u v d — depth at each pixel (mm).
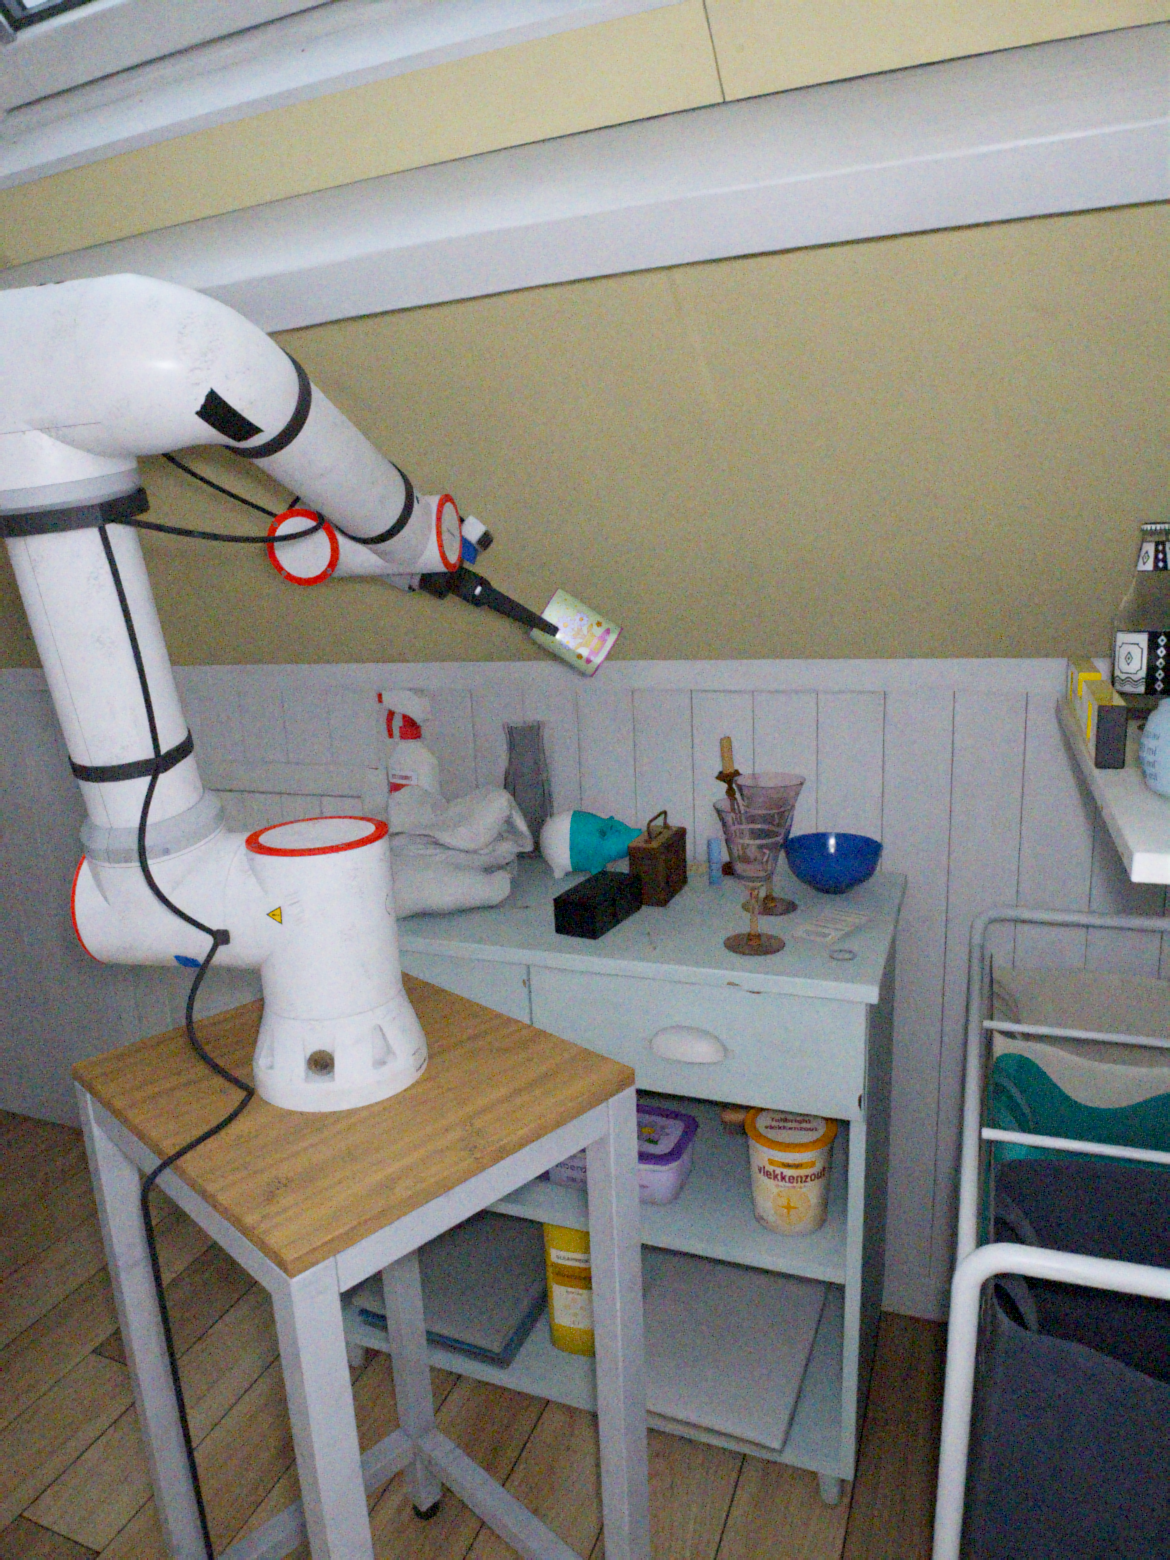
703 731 1489
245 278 856
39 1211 1910
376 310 861
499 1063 867
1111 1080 1064
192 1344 1556
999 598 1200
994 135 636
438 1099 811
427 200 817
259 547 1422
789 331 922
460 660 1599
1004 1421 716
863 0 663
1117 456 971
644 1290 1518
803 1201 1185
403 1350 1178
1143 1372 881
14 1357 1532
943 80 680
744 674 1433
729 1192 1293
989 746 1344
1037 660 1286
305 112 819
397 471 924
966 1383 691
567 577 1342
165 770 775
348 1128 773
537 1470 1308
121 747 759
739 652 1420
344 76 783
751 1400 1264
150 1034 2049
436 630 1531
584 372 1017
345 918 790
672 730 1506
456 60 757
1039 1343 689
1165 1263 877
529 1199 1299
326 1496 664
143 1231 927
